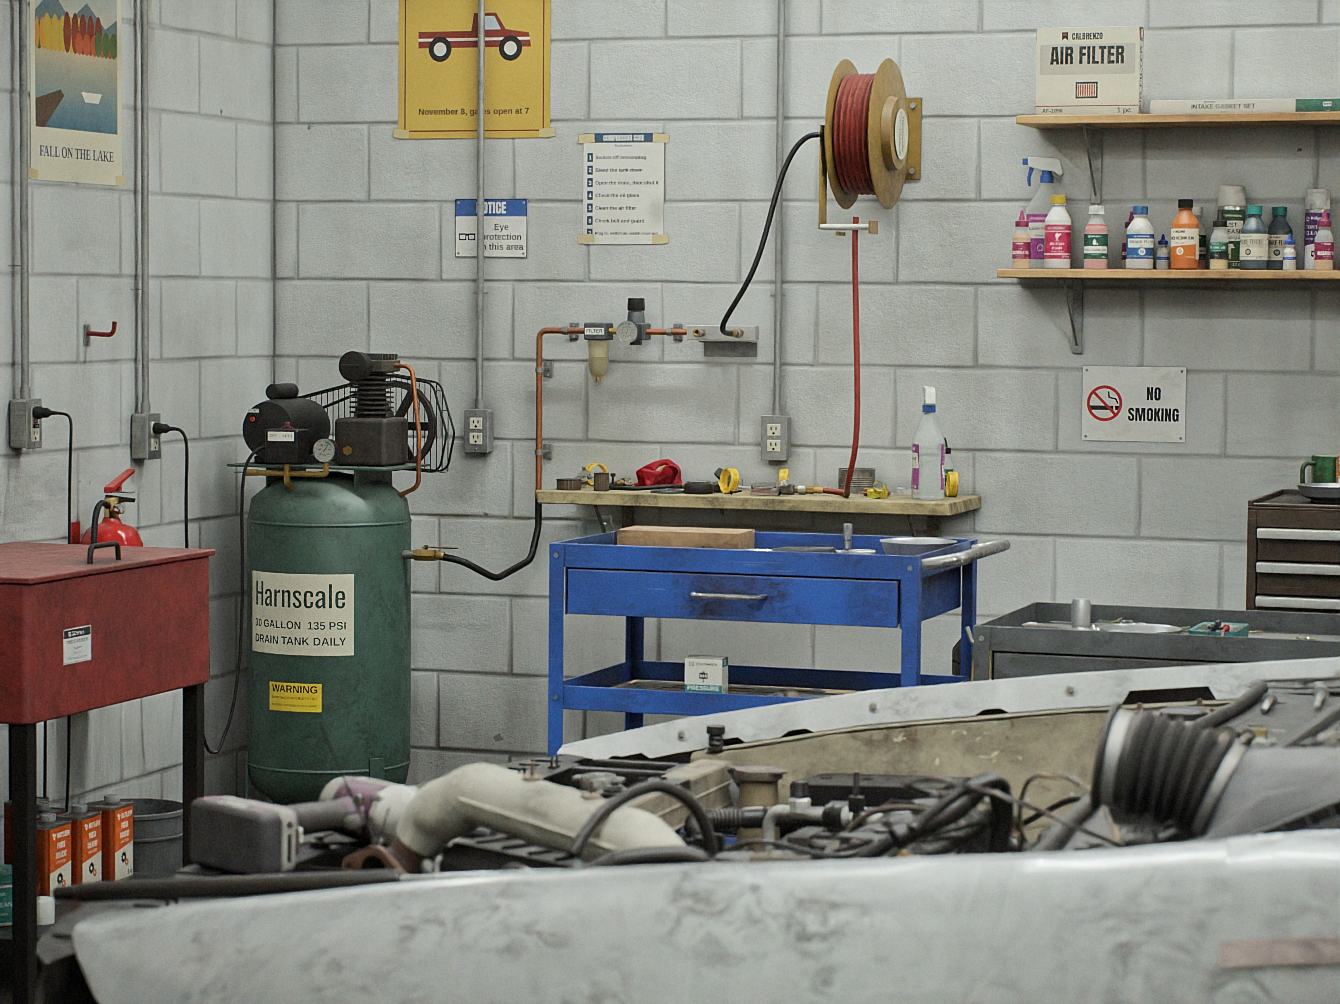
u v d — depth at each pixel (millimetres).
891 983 2924
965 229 7767
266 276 8348
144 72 7636
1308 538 7006
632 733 4748
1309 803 2929
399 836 3548
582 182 8084
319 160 8318
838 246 7874
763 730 4726
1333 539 6988
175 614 6776
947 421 7810
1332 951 2796
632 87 8026
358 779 3917
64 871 6664
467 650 8262
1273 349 7541
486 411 8154
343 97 8286
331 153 8306
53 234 7311
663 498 7711
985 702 4650
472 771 3483
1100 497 7696
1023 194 7715
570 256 8106
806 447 7934
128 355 7659
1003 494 7774
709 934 2995
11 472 7166
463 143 8185
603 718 8150
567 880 3078
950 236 7781
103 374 7547
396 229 8259
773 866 3005
